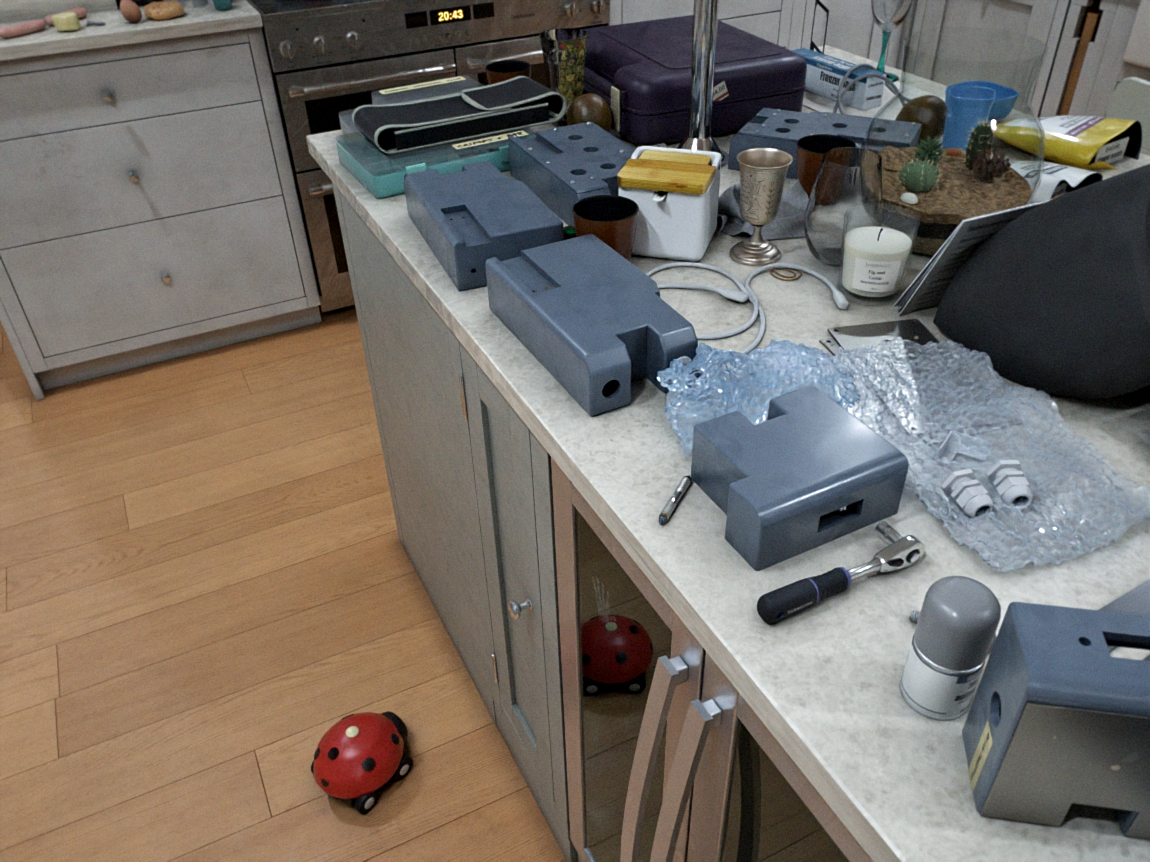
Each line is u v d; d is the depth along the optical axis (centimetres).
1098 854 53.8
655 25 168.4
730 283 111.3
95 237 244.8
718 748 79.5
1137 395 90.7
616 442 86.5
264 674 181.4
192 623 192.5
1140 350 80.2
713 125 149.8
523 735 150.8
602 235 108.5
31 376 256.3
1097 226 80.2
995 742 53.4
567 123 157.3
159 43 228.0
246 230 261.8
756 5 297.6
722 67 146.6
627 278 99.0
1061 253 83.3
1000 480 77.4
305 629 190.5
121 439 244.9
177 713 174.5
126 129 234.7
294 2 243.6
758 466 73.9
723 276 112.8
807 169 125.6
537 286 99.8
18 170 228.7
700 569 73.0
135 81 229.9
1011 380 92.9
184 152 243.7
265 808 158.4
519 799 158.6
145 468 234.7
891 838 54.9
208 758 166.5
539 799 155.0
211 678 180.9
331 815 157.1
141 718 173.8
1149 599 69.1
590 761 124.0
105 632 191.1
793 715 61.9
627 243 110.5
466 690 177.2
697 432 78.4
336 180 145.3
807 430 77.6
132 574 204.4
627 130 148.3
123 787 162.2
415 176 124.1
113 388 264.8
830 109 161.6
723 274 113.0
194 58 233.1
